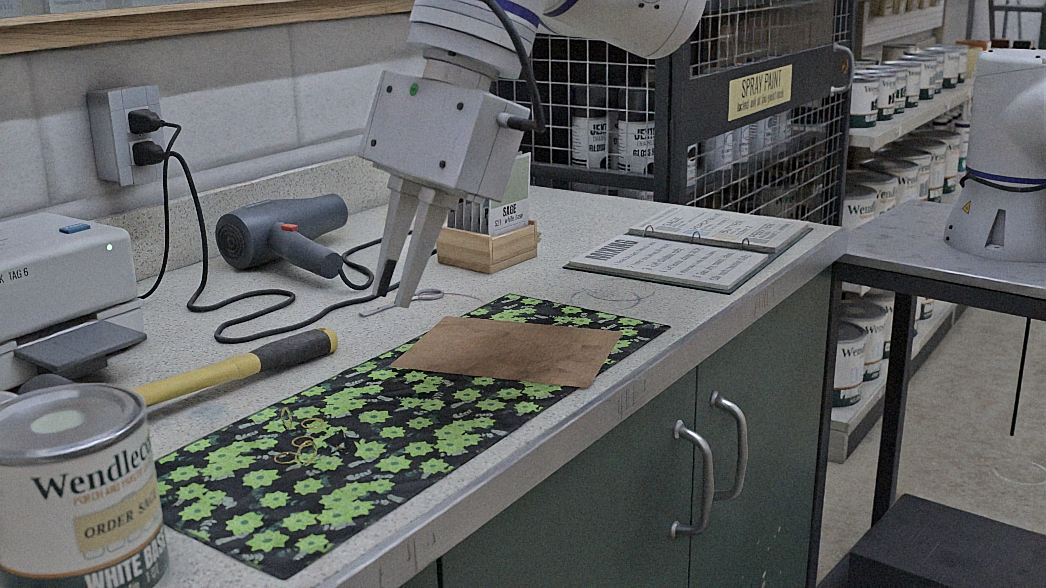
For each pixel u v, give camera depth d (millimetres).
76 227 1044
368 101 1632
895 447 1935
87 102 1229
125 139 1221
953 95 3049
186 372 944
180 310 1201
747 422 1326
